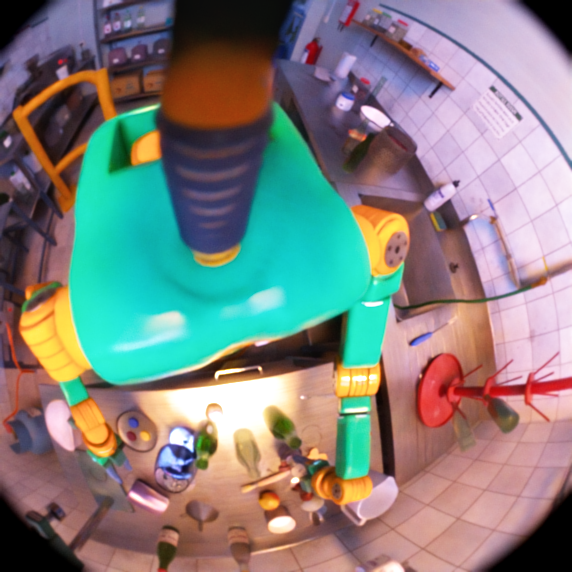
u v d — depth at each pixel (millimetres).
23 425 401
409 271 1135
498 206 649
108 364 114
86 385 601
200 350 141
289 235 163
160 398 487
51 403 314
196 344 138
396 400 626
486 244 745
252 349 1410
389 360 666
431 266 981
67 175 1373
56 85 511
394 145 854
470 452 502
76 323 106
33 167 974
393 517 362
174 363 136
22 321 98
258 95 51
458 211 875
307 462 355
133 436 414
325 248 168
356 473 242
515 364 569
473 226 804
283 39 2487
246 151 70
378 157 960
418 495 422
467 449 533
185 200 87
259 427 529
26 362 833
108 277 120
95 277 118
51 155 1139
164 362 131
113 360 115
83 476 293
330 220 177
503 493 183
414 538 227
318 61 1767
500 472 281
